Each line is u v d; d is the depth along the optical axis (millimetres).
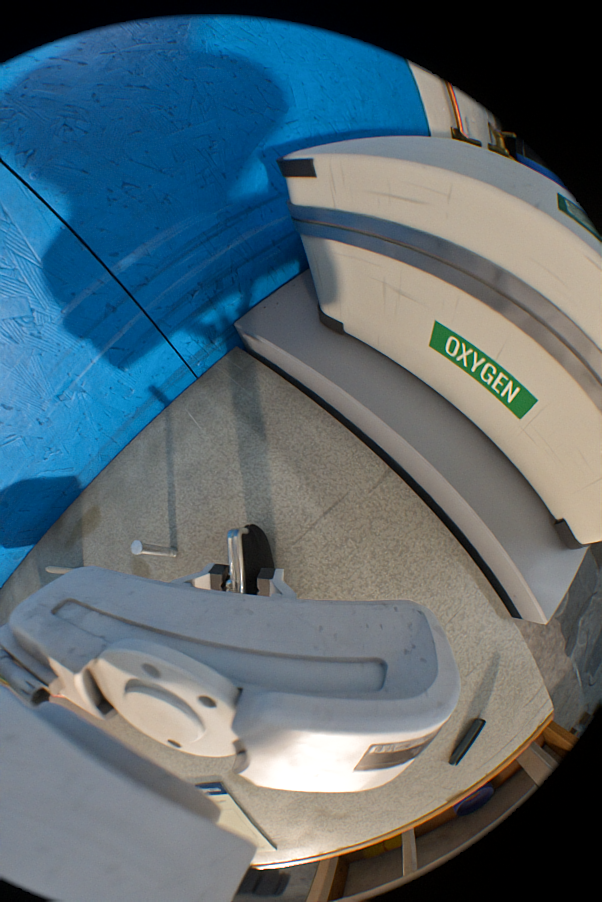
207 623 97
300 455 241
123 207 147
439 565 154
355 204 89
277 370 301
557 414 57
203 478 280
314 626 87
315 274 180
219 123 101
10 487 286
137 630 96
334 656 69
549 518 88
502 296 56
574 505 58
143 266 199
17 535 348
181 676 60
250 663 75
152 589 126
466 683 102
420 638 62
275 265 261
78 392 261
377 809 71
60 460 308
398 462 197
